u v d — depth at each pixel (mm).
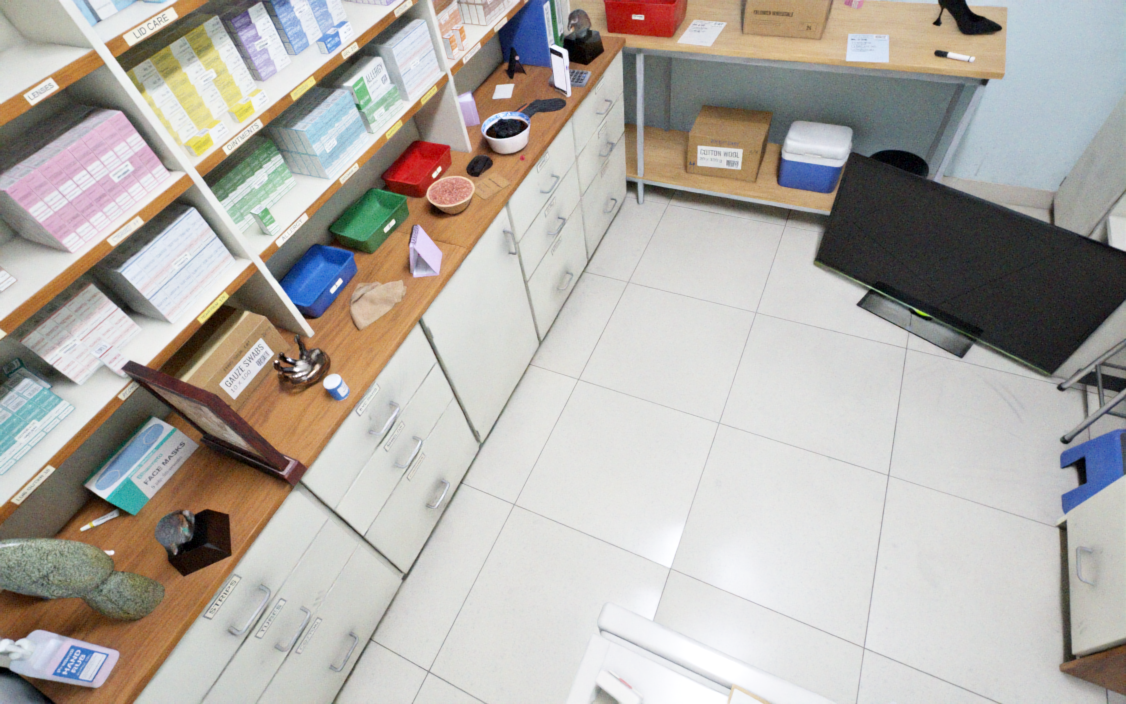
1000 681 1623
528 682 1767
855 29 2216
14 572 904
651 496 2079
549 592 1921
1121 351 1971
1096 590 1534
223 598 1208
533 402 2388
